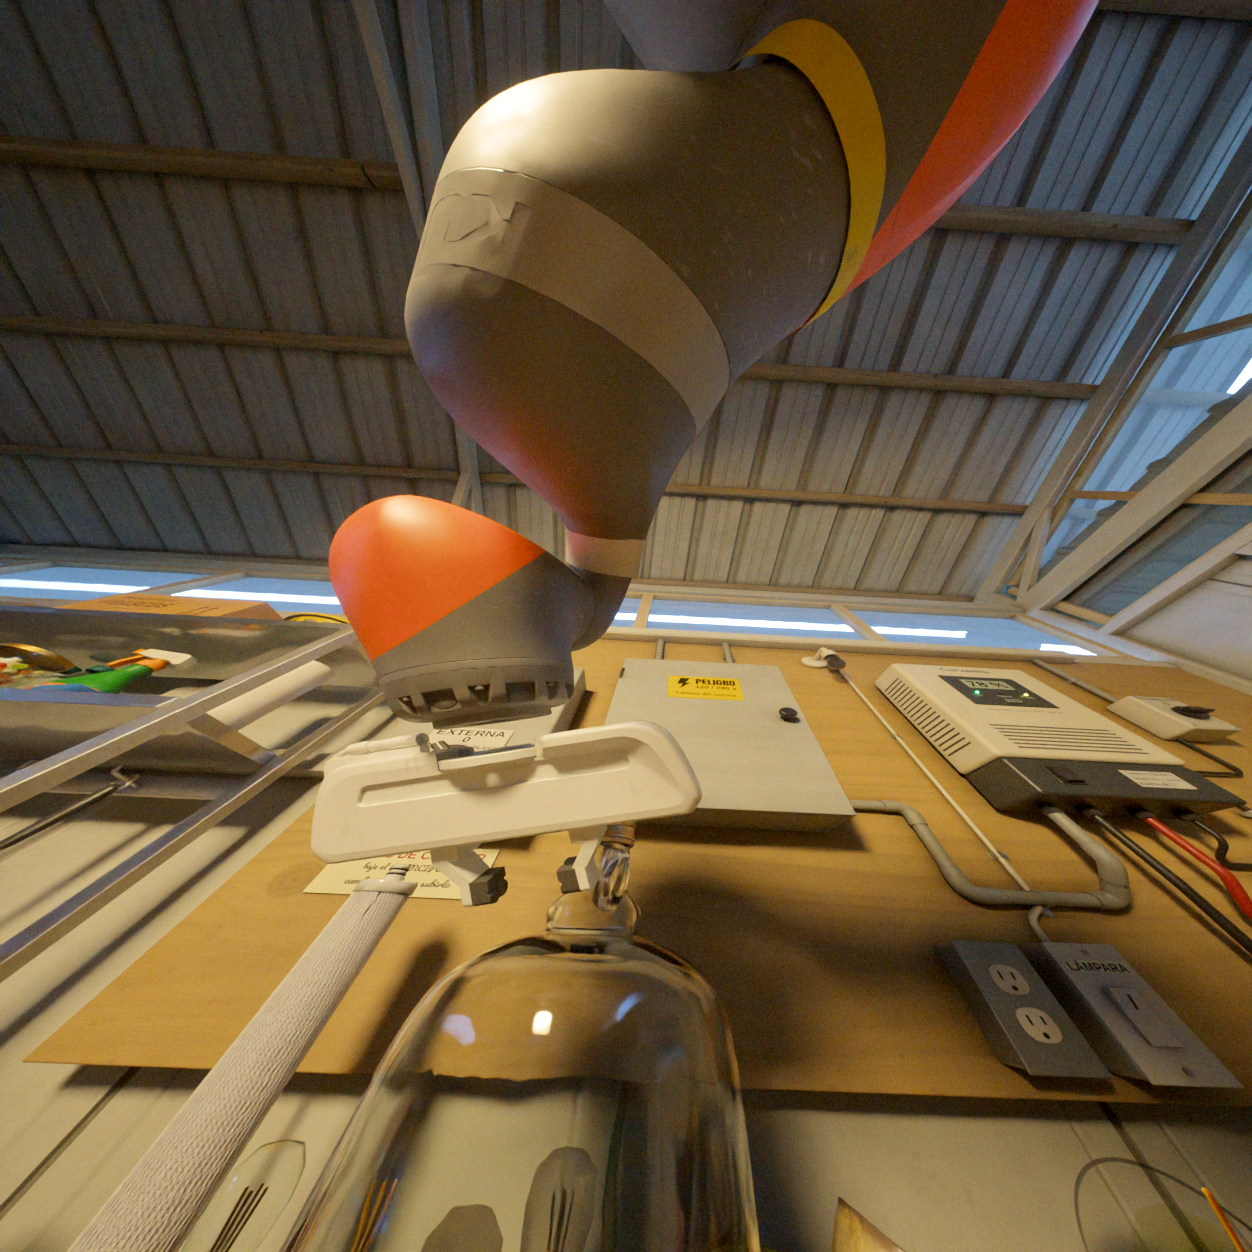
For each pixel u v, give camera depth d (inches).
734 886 18.44
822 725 31.49
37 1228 10.45
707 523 78.72
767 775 21.24
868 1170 12.11
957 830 22.29
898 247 6.65
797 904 17.81
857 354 64.24
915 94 4.82
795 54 4.43
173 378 67.75
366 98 51.18
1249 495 46.57
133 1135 11.95
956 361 64.95
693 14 4.87
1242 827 23.73
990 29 4.63
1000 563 78.03
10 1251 10.13
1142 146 52.26
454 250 4.69
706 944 16.05
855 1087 12.43
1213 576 48.64
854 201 5.32
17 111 52.20
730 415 68.97
